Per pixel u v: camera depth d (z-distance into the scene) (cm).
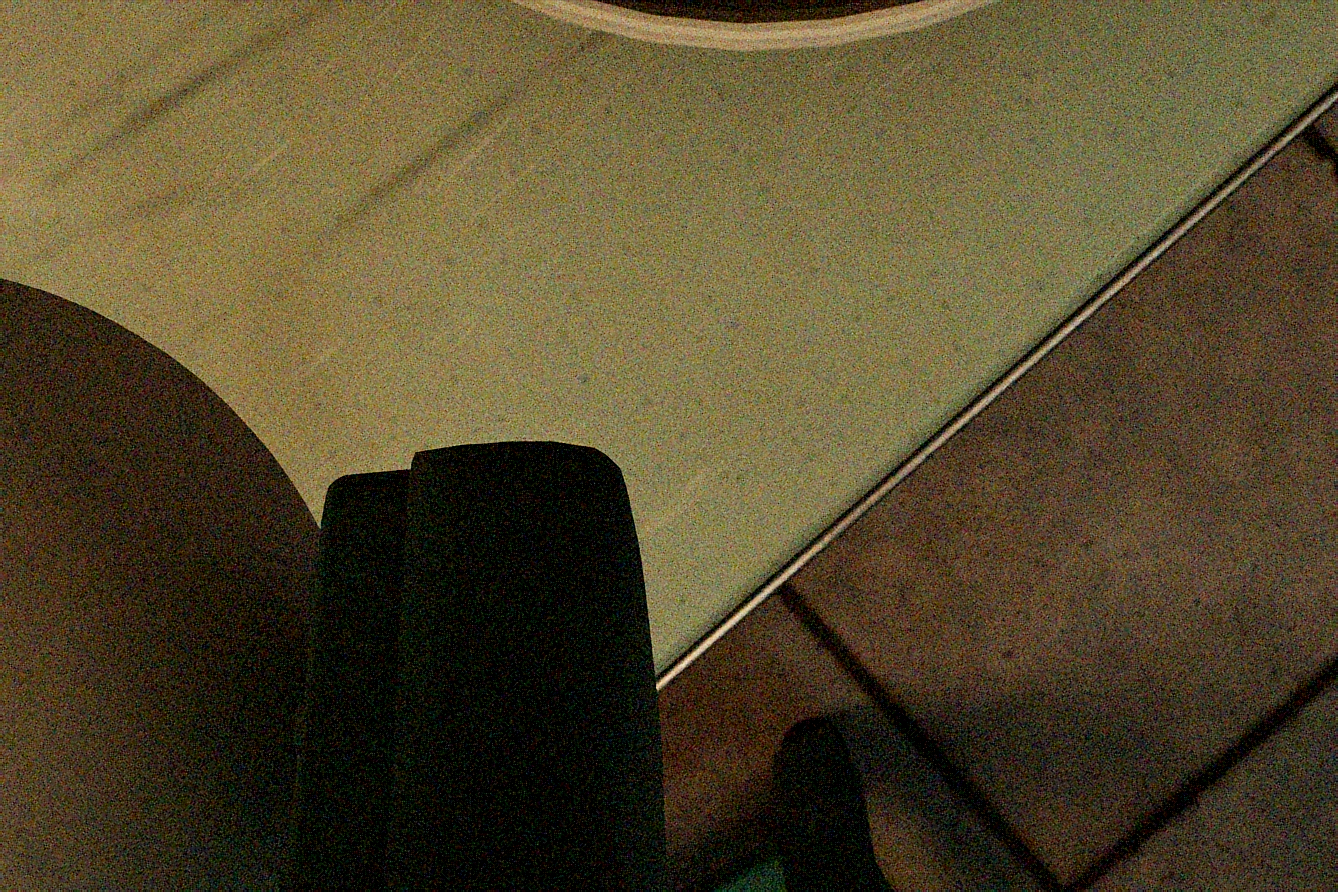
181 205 47.8
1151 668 135.7
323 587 13.2
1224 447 134.1
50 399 14.4
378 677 12.7
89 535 13.9
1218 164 47.7
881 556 134.9
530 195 47.8
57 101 47.5
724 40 37.8
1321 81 47.5
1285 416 133.8
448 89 47.5
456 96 47.5
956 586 135.1
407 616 12.9
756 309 48.1
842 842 119.9
